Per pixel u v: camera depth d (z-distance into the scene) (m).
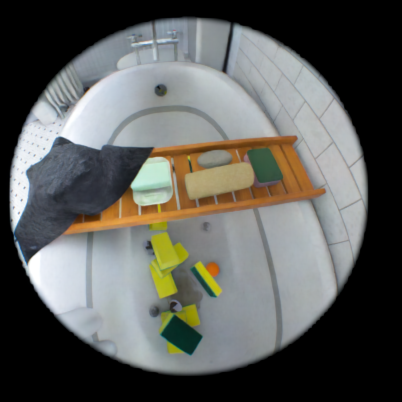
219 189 0.330
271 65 0.491
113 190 0.305
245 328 0.588
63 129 0.480
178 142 0.966
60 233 0.310
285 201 0.360
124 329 0.567
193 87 0.720
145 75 0.668
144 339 0.584
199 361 0.549
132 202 0.361
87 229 0.324
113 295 0.595
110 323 0.520
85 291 0.461
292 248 0.414
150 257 0.726
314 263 0.338
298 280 0.387
